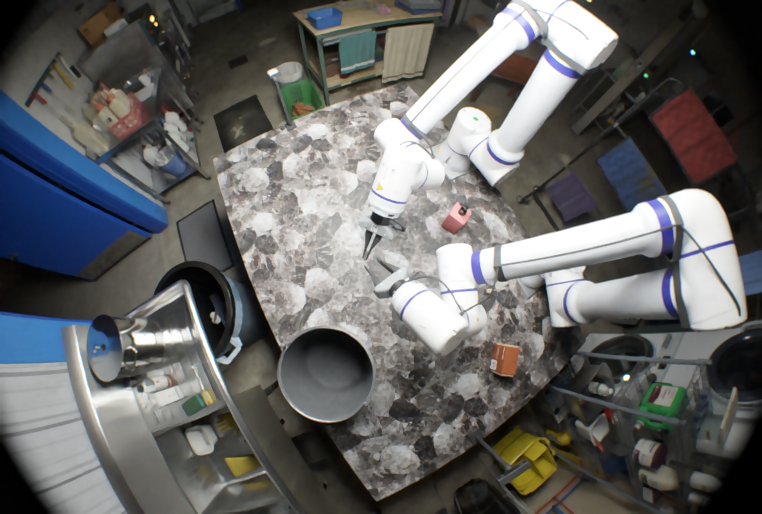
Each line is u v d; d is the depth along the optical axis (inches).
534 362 35.19
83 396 19.42
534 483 41.16
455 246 22.66
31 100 17.71
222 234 73.58
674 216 9.27
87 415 18.38
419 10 65.50
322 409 25.01
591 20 10.79
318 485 36.30
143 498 17.25
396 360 34.76
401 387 33.52
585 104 96.47
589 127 104.74
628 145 39.73
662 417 15.97
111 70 42.78
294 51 106.07
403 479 28.70
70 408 16.84
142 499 16.95
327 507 32.88
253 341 61.42
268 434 34.84
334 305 36.76
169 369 32.18
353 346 34.78
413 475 28.97
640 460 19.47
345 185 43.02
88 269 57.42
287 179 42.86
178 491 24.12
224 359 41.11
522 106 22.86
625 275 77.76
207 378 32.56
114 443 19.59
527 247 17.81
